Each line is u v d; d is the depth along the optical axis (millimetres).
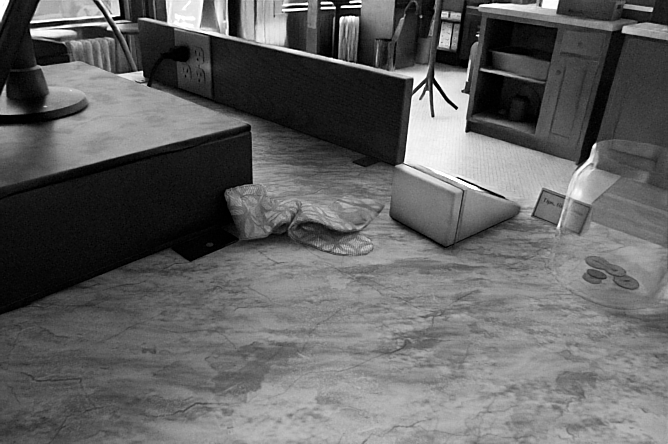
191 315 427
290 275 487
